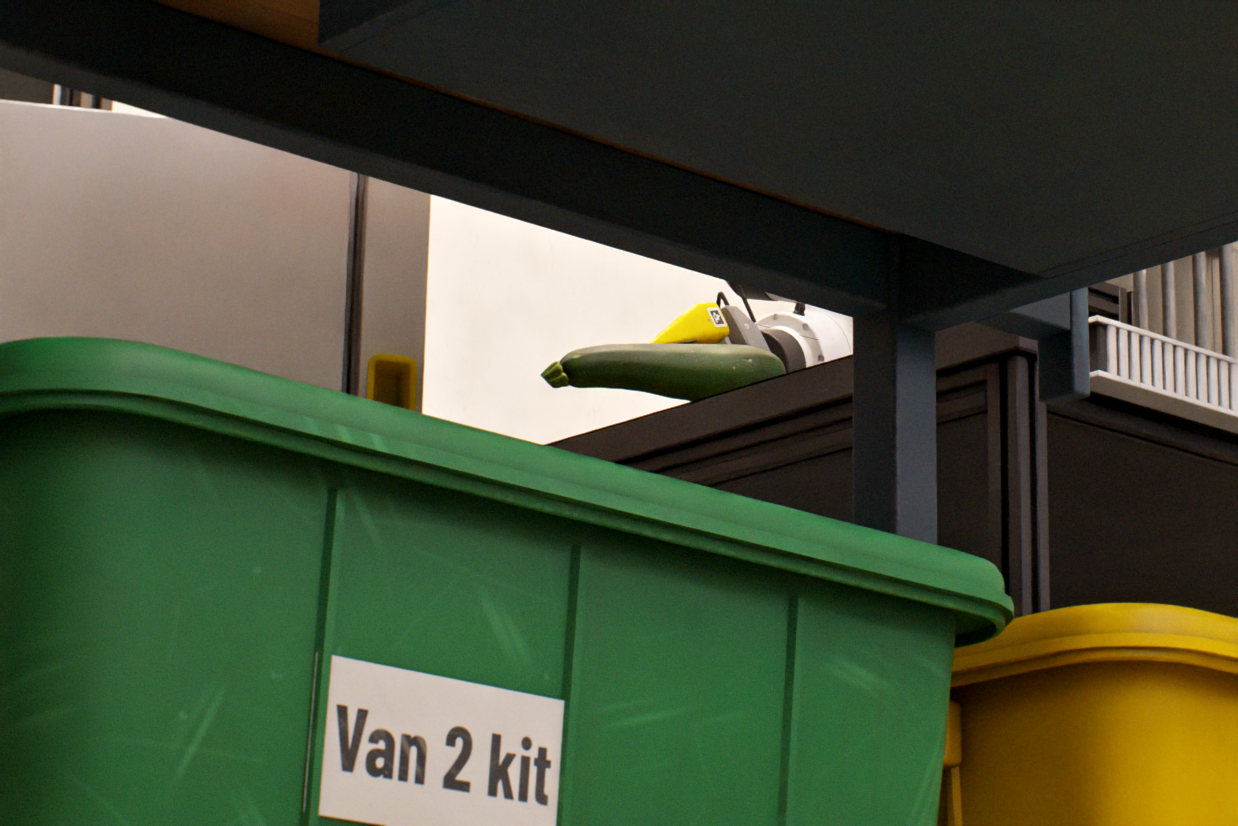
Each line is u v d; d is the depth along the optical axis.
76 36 1.859
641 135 1.731
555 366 2.898
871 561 1.263
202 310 2.122
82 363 1.055
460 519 1.158
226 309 2.126
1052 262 1.913
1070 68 1.644
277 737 1.090
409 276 2.165
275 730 1.090
